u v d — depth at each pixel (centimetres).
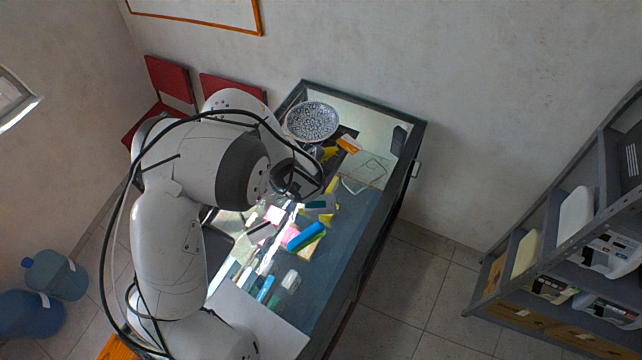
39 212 158.5
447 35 95.3
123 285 185.4
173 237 38.5
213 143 41.6
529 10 74.2
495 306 147.6
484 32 87.7
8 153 132.8
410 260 191.8
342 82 134.7
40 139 146.5
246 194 41.8
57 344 161.7
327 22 113.6
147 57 179.2
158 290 40.8
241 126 48.5
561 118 94.1
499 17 81.1
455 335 165.7
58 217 173.1
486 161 128.8
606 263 93.1
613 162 76.2
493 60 93.4
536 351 154.3
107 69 174.3
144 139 42.7
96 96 174.4
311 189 78.2
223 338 50.2
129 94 199.9
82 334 165.8
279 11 118.9
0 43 116.2
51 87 142.5
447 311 173.7
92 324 169.7
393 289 182.9
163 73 180.9
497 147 120.0
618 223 65.1
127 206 217.3
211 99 49.8
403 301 178.8
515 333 162.0
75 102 161.0
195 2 131.7
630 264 83.5
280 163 62.8
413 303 177.8
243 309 88.2
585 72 77.5
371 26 106.6
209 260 97.5
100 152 193.4
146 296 42.7
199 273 44.1
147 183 42.3
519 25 79.5
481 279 171.7
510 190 133.9
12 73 125.0
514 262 138.0
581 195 93.8
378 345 166.0
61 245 180.3
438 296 178.9
